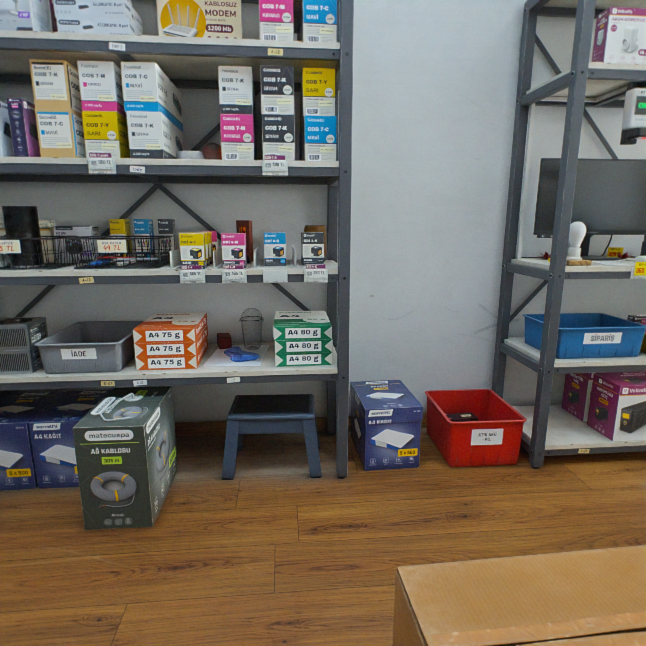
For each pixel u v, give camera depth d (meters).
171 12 1.532
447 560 1.356
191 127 1.855
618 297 2.187
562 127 1.991
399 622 0.732
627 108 1.650
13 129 1.430
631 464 1.894
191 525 1.510
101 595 1.227
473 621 0.643
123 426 1.421
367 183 1.966
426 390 2.199
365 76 1.874
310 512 1.578
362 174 1.956
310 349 1.702
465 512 1.580
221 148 1.515
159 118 1.469
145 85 1.450
